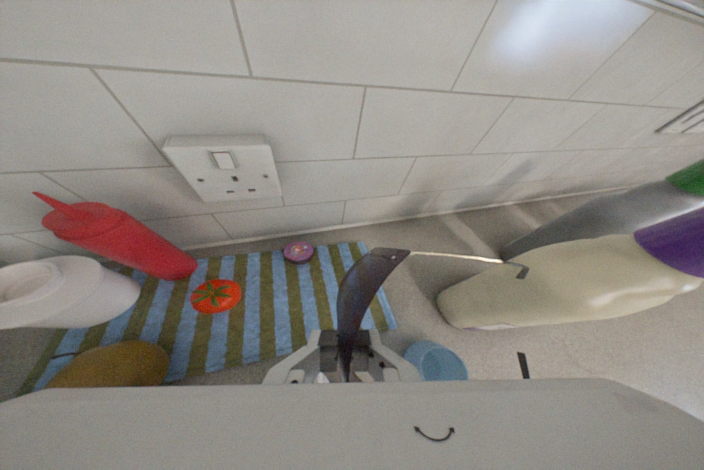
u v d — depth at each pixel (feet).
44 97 0.493
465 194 1.537
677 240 0.474
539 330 1.111
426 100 0.771
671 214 0.837
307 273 1.154
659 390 0.982
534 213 1.869
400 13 0.533
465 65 0.695
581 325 1.163
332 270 1.188
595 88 0.948
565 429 0.178
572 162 1.547
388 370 0.271
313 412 0.189
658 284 0.512
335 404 0.198
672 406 0.204
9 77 0.451
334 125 0.759
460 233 1.560
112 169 0.684
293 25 0.499
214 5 0.440
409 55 0.623
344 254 1.275
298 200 1.080
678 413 0.195
